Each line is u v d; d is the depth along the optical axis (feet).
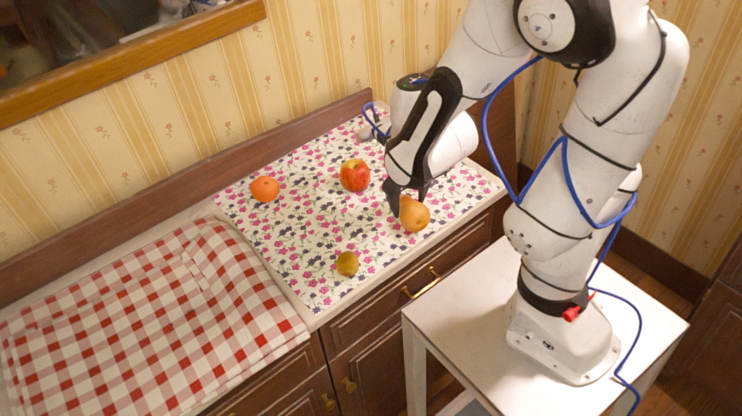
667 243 6.639
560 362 3.293
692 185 5.967
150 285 3.823
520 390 3.229
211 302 3.685
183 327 3.569
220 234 3.972
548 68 6.728
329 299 3.680
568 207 2.455
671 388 6.080
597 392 3.187
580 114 2.240
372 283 3.775
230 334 3.466
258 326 3.469
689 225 6.258
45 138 3.549
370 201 4.282
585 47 1.893
